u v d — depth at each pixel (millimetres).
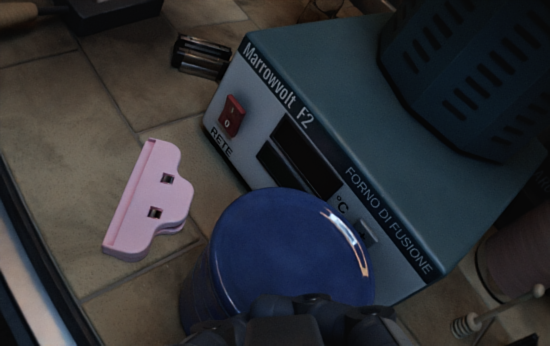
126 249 328
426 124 376
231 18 570
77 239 331
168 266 351
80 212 344
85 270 320
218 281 254
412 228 299
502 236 473
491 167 385
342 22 416
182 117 446
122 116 418
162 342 315
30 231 329
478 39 306
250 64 353
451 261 295
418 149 350
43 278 346
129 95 431
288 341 78
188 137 431
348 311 161
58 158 362
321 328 167
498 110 327
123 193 361
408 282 311
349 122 333
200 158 423
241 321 199
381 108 361
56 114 384
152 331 316
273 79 341
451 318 437
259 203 299
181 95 459
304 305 179
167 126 429
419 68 353
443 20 328
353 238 313
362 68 383
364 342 133
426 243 296
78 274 316
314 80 344
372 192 310
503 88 316
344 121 331
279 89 340
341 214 320
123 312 315
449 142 370
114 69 442
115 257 336
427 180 333
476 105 334
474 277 485
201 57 466
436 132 375
